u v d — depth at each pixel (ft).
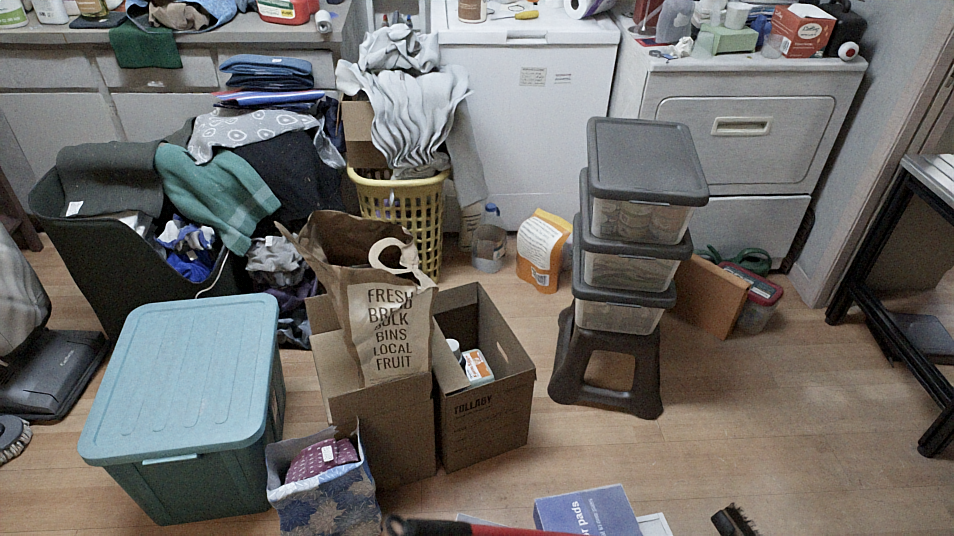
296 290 6.884
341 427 4.949
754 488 5.867
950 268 8.054
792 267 8.244
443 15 7.472
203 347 5.398
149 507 5.183
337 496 4.856
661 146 5.622
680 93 6.586
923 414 6.598
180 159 6.022
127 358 5.293
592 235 5.478
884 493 5.851
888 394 6.805
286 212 6.643
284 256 6.541
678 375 6.961
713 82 6.530
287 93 6.887
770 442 6.280
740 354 7.236
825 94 6.705
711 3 6.610
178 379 5.124
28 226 8.234
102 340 6.961
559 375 6.595
